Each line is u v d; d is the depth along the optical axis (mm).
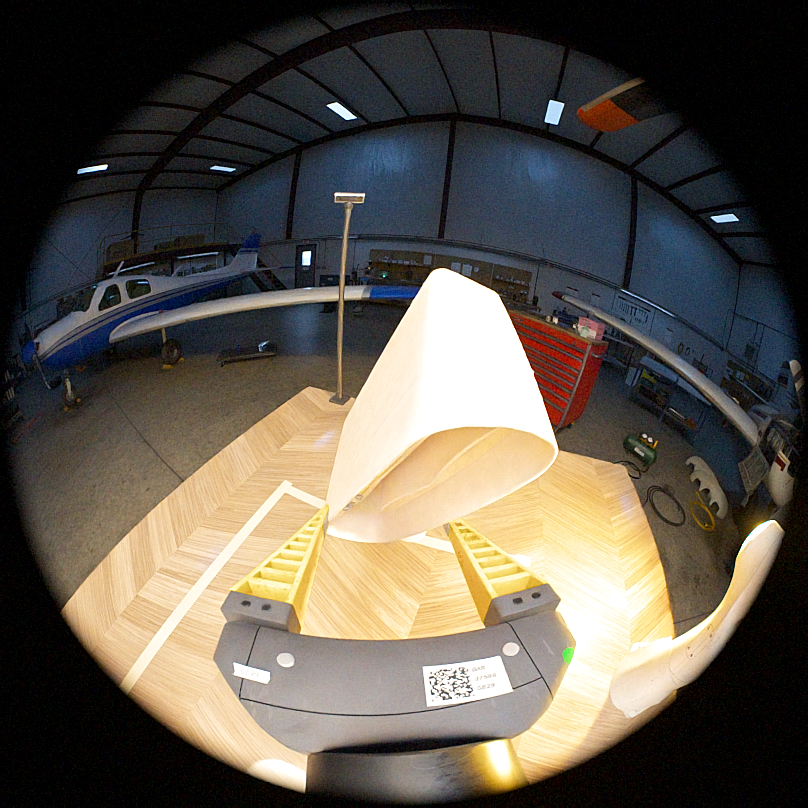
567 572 411
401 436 93
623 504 573
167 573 287
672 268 4602
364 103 4217
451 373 92
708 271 3699
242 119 3503
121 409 1919
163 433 1796
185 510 434
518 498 615
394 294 2162
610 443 2463
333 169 6992
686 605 594
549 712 143
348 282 8570
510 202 6055
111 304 2361
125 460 1359
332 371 3348
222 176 7168
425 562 451
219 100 2035
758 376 2462
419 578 418
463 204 6565
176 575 294
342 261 716
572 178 4832
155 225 6157
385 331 5357
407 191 6854
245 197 8369
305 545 125
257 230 9048
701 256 3640
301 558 115
